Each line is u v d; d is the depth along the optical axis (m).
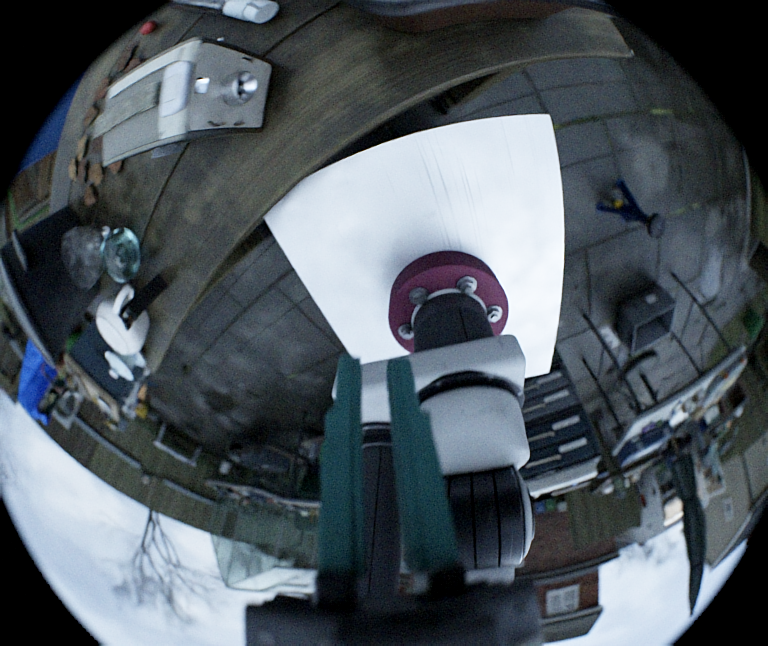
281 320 1.378
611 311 1.113
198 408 2.521
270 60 0.089
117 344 0.271
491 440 0.164
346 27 0.075
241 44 0.069
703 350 1.157
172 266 0.255
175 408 2.706
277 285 1.201
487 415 0.170
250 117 0.120
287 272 1.148
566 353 1.406
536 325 0.370
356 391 0.104
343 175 0.235
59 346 0.168
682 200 0.469
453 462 0.170
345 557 0.054
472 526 0.123
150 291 0.248
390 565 0.166
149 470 2.834
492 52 0.084
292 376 1.774
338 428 0.089
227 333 1.488
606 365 1.459
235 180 0.184
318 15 0.061
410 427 0.093
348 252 0.309
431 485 0.075
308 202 0.259
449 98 0.423
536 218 0.247
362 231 0.287
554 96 0.434
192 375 1.951
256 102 0.114
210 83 0.061
